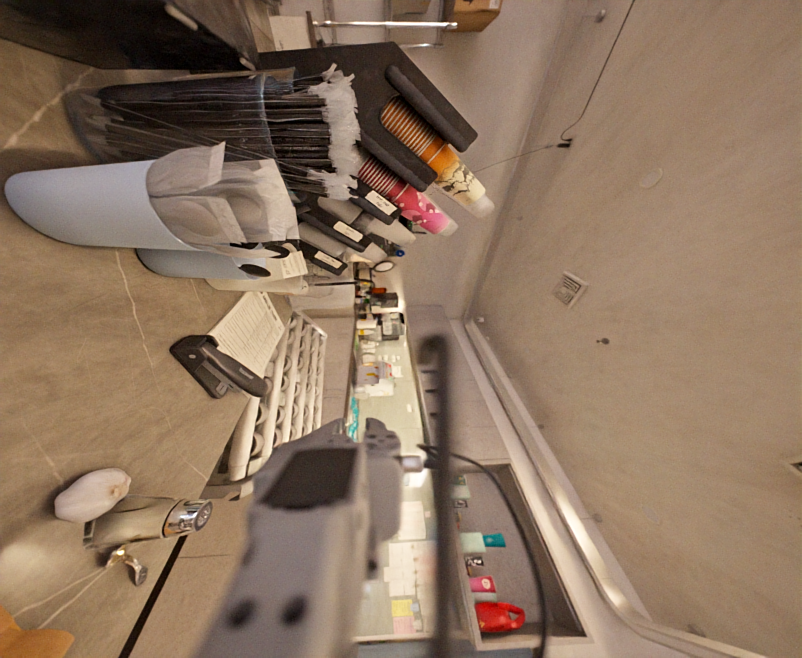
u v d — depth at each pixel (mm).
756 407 1129
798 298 1003
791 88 997
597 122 1862
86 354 258
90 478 236
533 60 2128
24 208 207
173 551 1367
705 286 1287
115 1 156
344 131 320
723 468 1249
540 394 2686
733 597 1234
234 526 1434
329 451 99
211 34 200
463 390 2740
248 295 573
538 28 1995
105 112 280
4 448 200
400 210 619
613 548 1888
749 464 1159
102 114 283
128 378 299
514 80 2217
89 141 269
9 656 188
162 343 348
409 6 1783
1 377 200
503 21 1961
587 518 2001
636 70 1574
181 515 257
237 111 280
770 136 1055
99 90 281
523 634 1424
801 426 1009
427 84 449
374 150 513
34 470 216
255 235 281
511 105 2345
